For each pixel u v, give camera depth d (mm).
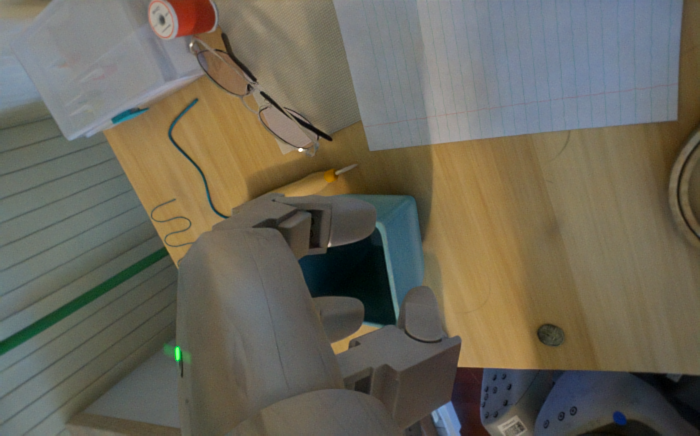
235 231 166
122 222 1173
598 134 301
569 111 302
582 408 407
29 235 1011
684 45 262
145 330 1175
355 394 114
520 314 385
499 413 528
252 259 150
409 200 348
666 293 322
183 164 513
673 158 286
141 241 1204
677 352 336
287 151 432
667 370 345
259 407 114
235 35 405
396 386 154
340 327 249
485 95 324
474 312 407
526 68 304
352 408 108
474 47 314
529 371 539
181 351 153
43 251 1028
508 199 348
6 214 985
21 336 894
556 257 349
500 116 325
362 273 405
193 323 136
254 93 422
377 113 369
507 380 546
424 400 167
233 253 152
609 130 297
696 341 326
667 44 264
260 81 413
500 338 405
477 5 303
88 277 1089
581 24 279
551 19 286
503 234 362
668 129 281
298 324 134
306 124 385
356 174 406
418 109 352
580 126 303
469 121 337
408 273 343
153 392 964
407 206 339
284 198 220
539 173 329
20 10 506
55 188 1065
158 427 820
